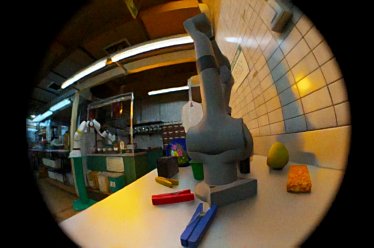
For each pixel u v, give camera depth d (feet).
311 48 0.471
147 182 0.921
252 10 0.985
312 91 0.602
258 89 1.556
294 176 0.467
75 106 5.194
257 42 1.219
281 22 0.602
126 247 0.210
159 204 0.532
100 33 3.641
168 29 4.431
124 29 3.816
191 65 11.069
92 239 0.197
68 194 4.224
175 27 4.357
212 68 0.702
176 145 1.497
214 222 0.353
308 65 0.568
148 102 12.230
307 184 0.337
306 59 0.567
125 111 12.068
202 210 0.427
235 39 1.878
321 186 0.304
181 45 4.702
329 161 0.413
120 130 9.838
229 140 0.555
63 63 4.079
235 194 0.483
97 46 4.210
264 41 1.062
